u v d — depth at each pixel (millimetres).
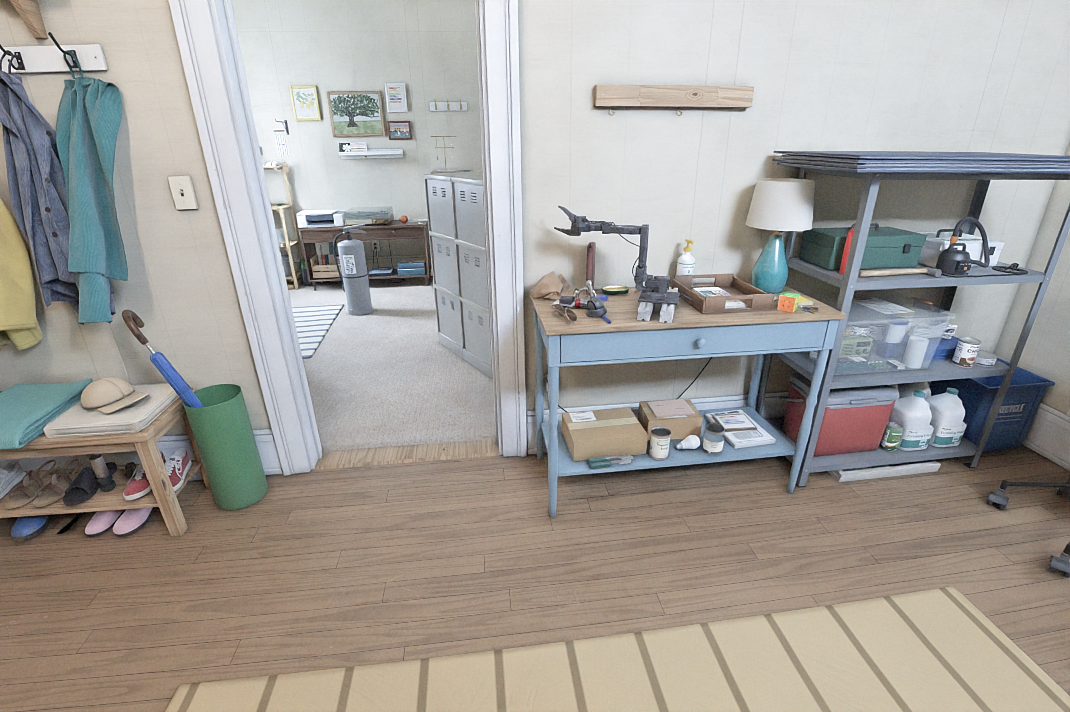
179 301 1889
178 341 1948
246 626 1513
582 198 1936
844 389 2083
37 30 1477
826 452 2132
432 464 2283
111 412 1721
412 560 1759
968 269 1826
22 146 1512
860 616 1516
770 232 2090
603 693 1320
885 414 2086
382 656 1426
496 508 2008
